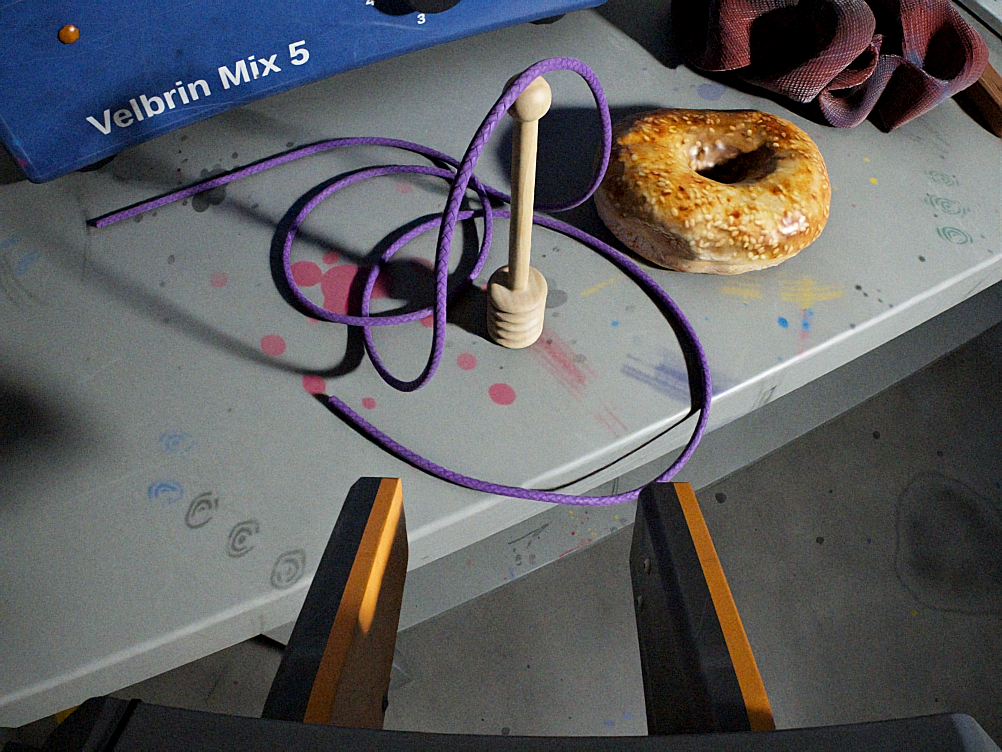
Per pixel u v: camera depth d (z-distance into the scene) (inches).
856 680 39.97
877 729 2.32
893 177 11.84
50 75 9.20
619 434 9.37
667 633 3.67
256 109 12.38
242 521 8.73
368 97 12.50
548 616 42.21
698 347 9.85
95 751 2.26
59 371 9.73
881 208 11.45
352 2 10.72
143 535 8.60
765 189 9.71
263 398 9.56
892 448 47.57
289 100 12.49
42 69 9.06
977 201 11.67
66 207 11.29
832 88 11.76
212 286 10.45
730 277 10.63
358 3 10.79
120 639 7.95
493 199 11.29
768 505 45.61
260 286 10.45
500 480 9.05
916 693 39.38
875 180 11.78
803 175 9.84
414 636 41.53
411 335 10.06
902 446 47.65
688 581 3.79
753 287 10.55
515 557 36.09
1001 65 13.97
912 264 10.87
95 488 8.88
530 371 9.81
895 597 42.44
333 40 11.19
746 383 9.78
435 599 35.01
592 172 11.62
